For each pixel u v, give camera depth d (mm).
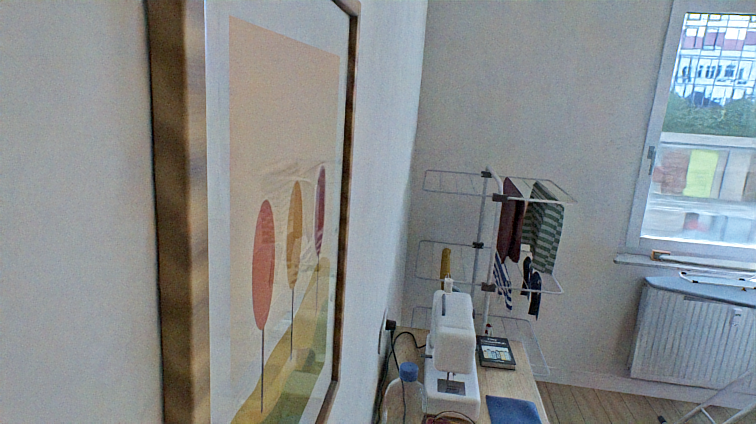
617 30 2506
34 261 145
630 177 2657
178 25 185
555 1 2518
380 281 1328
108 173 174
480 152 2744
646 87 2546
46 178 147
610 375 2919
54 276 153
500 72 2634
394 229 1690
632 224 2818
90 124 163
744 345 2668
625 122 2599
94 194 168
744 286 2314
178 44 187
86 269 167
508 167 2740
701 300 2260
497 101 2670
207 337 231
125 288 190
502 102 2667
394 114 1274
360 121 727
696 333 2686
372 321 1208
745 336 2652
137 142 189
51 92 145
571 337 2909
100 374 180
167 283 211
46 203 147
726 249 2774
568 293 2852
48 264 150
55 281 154
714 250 2785
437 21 2623
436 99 2715
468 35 2616
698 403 2870
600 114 2608
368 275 1025
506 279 2171
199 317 220
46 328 152
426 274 2954
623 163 2646
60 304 157
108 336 183
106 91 169
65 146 153
